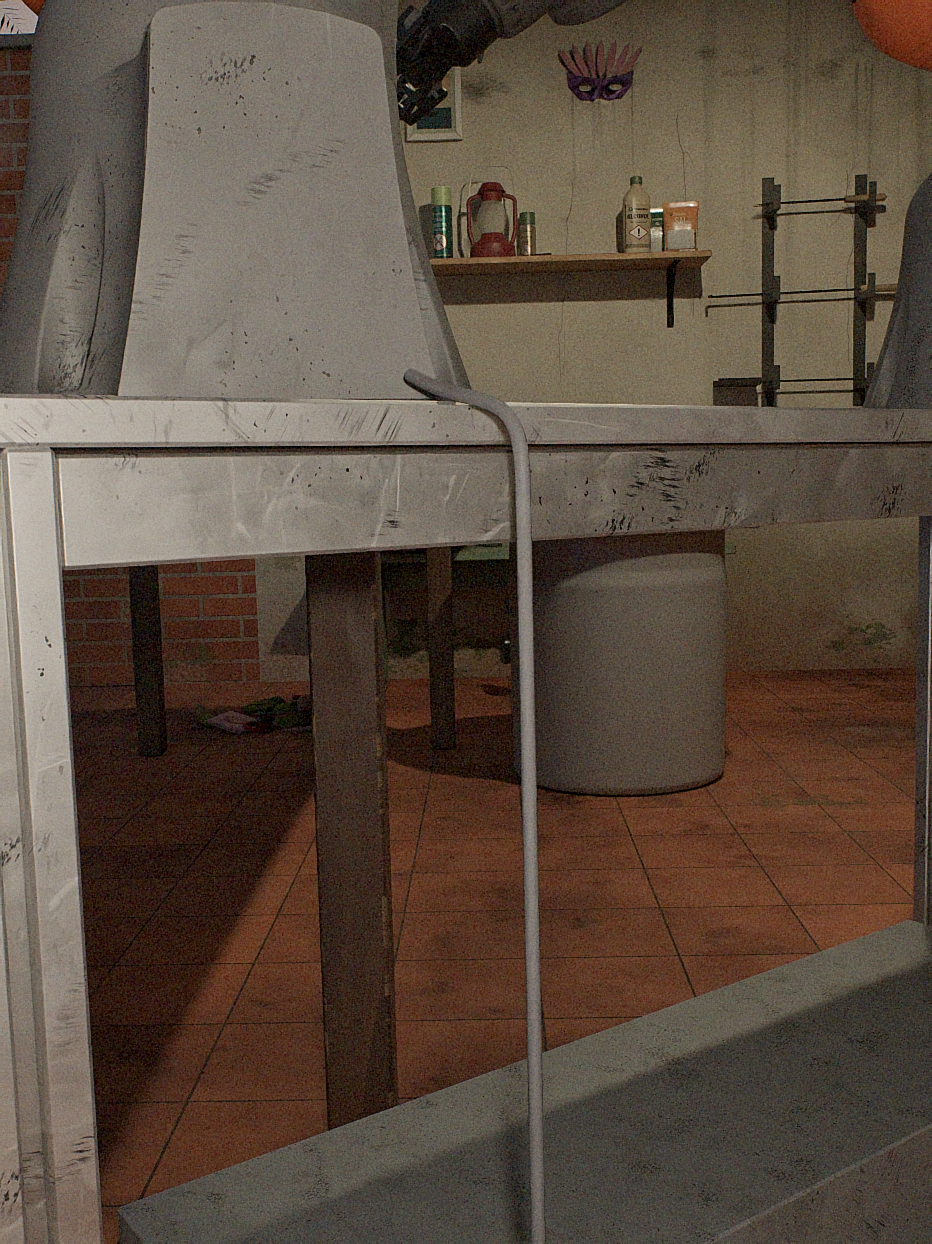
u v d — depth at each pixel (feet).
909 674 13.565
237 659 14.190
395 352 1.667
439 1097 2.855
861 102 13.365
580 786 8.771
